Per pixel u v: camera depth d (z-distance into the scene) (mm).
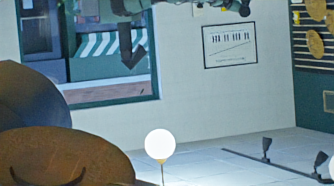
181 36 9635
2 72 118
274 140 9438
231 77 9889
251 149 9022
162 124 9626
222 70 9842
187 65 9685
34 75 120
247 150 8984
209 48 9757
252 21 9915
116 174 81
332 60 9291
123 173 81
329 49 9321
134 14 4316
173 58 9619
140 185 80
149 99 9647
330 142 9050
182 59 9658
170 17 9573
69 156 82
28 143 84
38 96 117
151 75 9674
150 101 9572
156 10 9508
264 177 7658
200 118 9786
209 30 9742
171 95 9641
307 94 9895
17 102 114
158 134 7305
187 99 9713
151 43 9610
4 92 114
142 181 82
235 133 9956
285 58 10120
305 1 9602
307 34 9579
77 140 85
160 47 9555
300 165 8038
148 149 7321
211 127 9842
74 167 80
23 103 114
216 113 9852
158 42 9542
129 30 4541
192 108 9742
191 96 9728
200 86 9759
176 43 9619
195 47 9704
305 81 9903
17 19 9060
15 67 121
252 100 10004
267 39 10019
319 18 9417
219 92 9848
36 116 114
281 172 7804
